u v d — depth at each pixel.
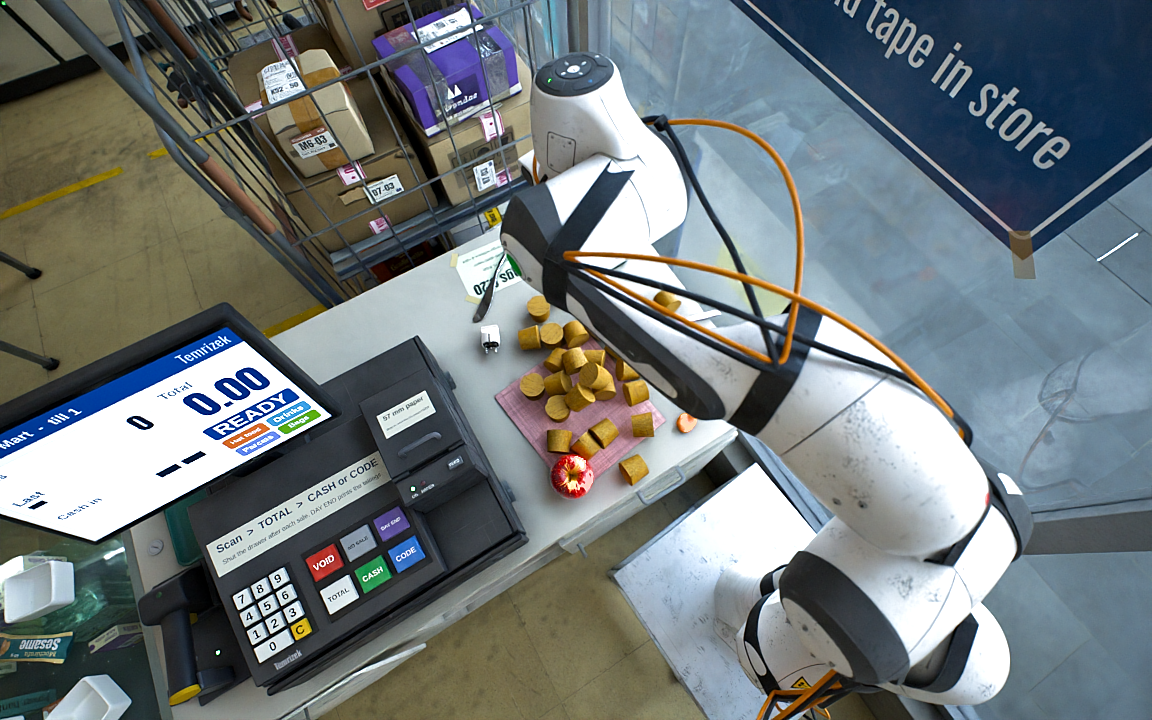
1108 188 0.477
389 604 0.731
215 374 0.577
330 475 0.770
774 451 0.388
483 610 1.646
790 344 0.346
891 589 0.368
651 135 0.439
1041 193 0.528
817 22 0.656
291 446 0.832
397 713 1.539
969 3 0.501
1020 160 0.530
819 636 0.380
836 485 0.347
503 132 1.109
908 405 0.336
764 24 0.731
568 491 0.850
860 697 1.537
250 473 0.790
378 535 0.752
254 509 0.750
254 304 2.108
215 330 0.542
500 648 1.603
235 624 0.710
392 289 1.084
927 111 0.589
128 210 2.311
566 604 1.649
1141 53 0.415
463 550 0.778
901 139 0.634
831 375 0.345
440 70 0.964
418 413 0.763
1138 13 0.405
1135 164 0.452
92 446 0.560
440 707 1.543
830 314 0.317
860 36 0.615
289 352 1.030
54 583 0.828
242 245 2.226
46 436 0.527
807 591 0.387
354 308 1.068
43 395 0.504
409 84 0.954
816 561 0.399
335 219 1.095
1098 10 0.425
